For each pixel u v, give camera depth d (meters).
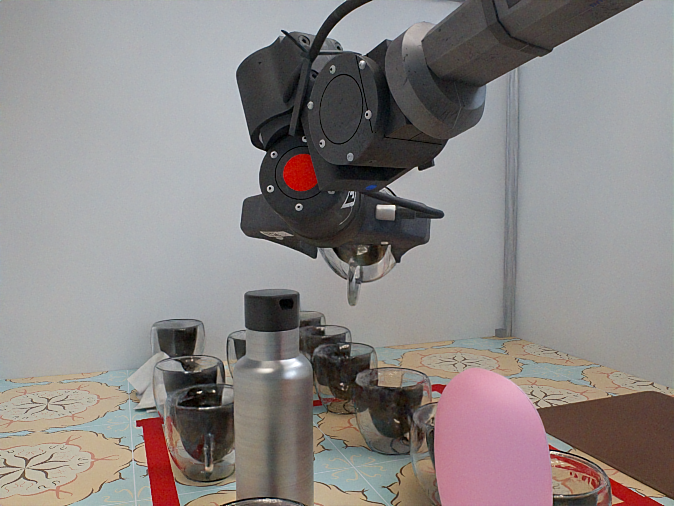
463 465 0.323
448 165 1.282
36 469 0.667
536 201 1.267
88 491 0.617
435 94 0.267
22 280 1.015
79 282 1.048
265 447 0.498
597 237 1.105
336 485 0.636
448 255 1.300
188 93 1.086
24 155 1.000
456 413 0.328
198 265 1.117
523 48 0.247
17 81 0.987
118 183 1.057
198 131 1.097
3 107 0.983
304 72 0.335
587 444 0.732
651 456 0.692
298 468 0.509
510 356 1.177
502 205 1.338
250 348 0.510
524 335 1.319
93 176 1.041
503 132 1.324
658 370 0.983
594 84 1.096
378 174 0.346
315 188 0.356
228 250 1.135
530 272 1.293
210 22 1.088
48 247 1.025
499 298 1.355
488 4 0.236
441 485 0.342
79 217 1.039
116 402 0.904
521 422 0.313
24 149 1.000
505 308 1.354
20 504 0.586
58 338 1.043
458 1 1.256
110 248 1.061
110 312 1.070
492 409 0.317
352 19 1.182
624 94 1.031
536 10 0.225
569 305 1.182
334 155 0.306
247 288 1.153
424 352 1.214
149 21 1.052
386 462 0.693
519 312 1.334
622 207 1.046
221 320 1.141
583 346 1.148
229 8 1.098
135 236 1.074
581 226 1.143
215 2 1.088
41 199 1.015
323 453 0.720
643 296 1.009
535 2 0.223
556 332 1.220
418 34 0.272
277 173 0.362
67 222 1.033
